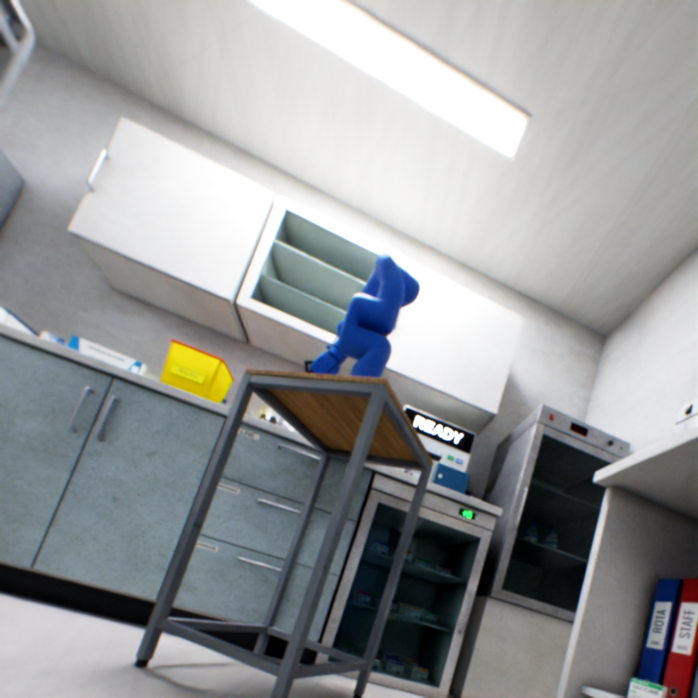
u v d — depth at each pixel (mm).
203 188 1723
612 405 2261
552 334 2512
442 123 1743
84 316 1866
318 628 1478
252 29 1616
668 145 1602
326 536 868
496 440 2369
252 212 1769
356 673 1503
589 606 1056
